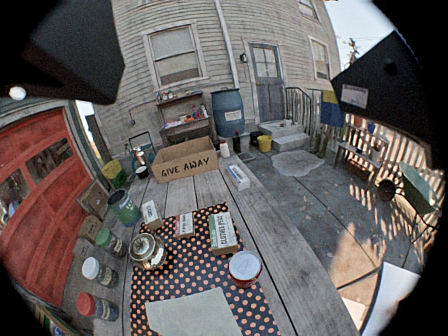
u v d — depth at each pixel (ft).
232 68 6.811
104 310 0.386
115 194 1.544
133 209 1.536
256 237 1.147
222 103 6.469
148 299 0.700
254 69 7.368
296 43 6.110
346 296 1.000
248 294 0.701
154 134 8.343
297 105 8.564
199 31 5.247
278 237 1.079
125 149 8.297
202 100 7.628
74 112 4.641
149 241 0.988
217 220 1.233
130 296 0.697
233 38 5.835
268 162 6.969
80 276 2.251
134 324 0.441
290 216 3.868
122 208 1.373
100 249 3.629
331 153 6.347
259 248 1.040
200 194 1.872
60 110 3.542
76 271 2.375
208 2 3.793
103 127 6.999
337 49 5.925
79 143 5.216
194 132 8.885
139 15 3.392
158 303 0.675
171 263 1.040
